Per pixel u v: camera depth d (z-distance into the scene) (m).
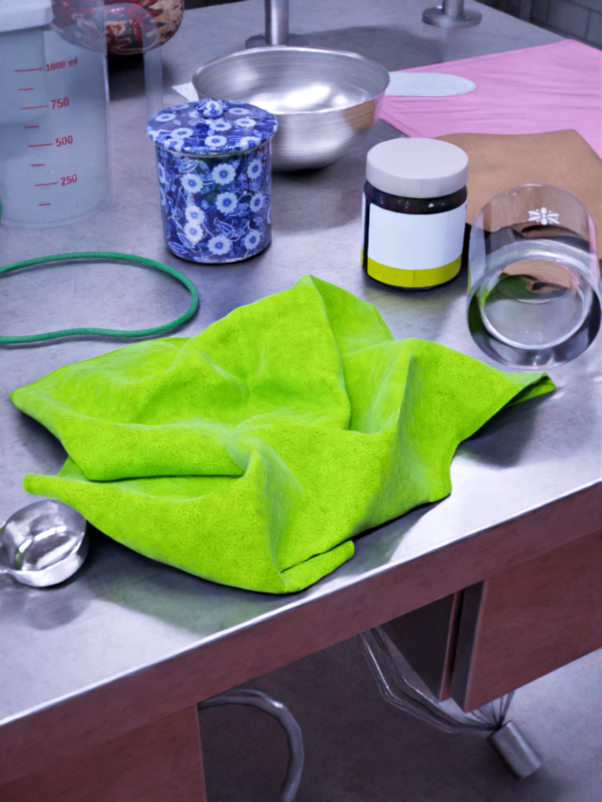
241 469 0.508
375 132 0.896
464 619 0.581
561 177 0.784
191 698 0.451
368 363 0.548
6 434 0.551
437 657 0.618
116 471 0.503
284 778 1.115
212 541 0.445
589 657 1.249
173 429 0.510
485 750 1.143
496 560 0.511
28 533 0.479
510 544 0.509
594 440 0.545
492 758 1.135
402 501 0.489
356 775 1.118
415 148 0.659
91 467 0.500
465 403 0.537
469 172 0.794
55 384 0.570
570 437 0.547
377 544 0.482
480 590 0.554
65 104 0.694
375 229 0.656
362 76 0.850
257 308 0.567
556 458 0.533
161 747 0.485
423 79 0.999
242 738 1.157
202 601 0.453
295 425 0.488
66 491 0.460
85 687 0.416
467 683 0.601
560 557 0.569
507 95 0.969
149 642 0.434
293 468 0.485
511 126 0.905
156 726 0.474
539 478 0.520
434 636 0.614
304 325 0.557
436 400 0.540
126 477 0.508
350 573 0.467
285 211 0.769
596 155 0.802
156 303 0.661
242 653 0.451
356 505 0.469
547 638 0.614
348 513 0.469
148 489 0.505
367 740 1.155
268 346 0.558
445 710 1.187
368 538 0.485
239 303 0.661
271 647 0.459
